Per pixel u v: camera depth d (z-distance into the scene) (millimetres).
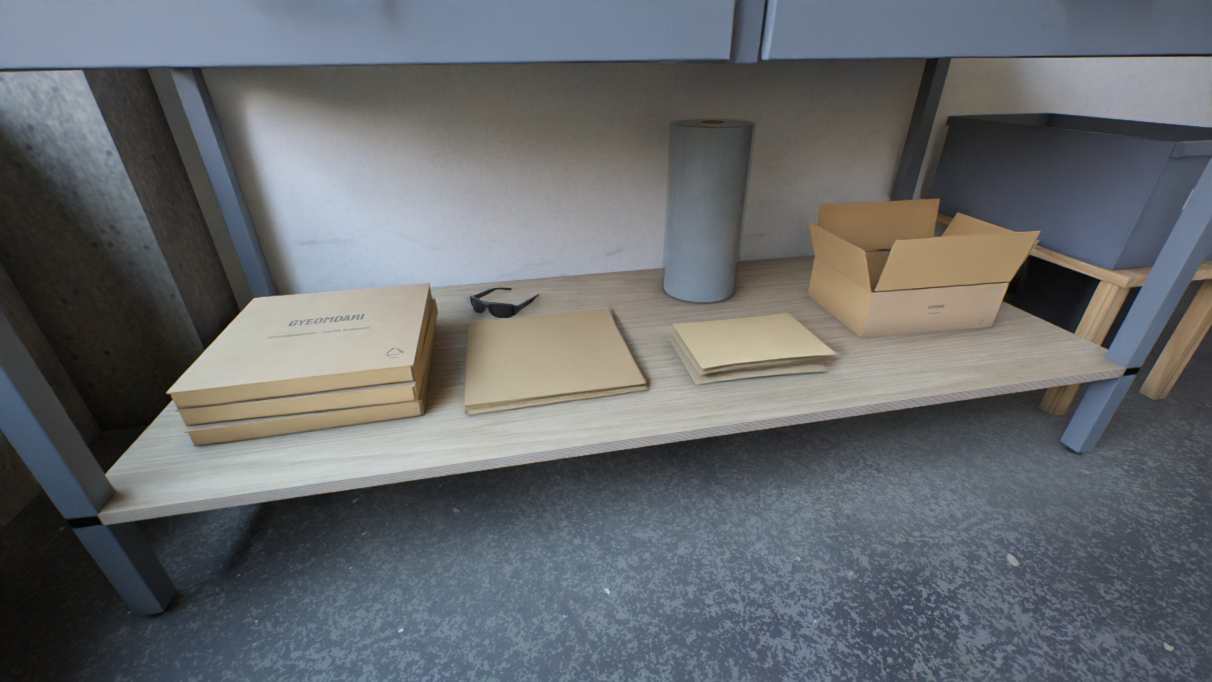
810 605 795
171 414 875
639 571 850
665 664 719
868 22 570
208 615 790
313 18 470
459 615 786
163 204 1062
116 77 965
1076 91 1508
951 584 824
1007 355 1018
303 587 831
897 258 990
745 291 1311
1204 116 1640
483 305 1185
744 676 704
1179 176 980
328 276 1325
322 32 477
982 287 1072
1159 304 914
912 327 1094
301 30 473
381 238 1307
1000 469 1051
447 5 486
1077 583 823
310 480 733
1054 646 736
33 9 430
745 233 1507
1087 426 1051
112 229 1004
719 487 1015
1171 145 948
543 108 1241
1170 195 998
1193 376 1346
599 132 1293
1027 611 783
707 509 966
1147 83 1543
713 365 918
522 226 1365
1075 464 1062
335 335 904
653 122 1308
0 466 951
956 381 939
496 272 1410
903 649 734
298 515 963
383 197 1263
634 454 1102
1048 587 817
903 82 1390
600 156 1321
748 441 1136
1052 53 630
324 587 830
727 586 825
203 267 1180
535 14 504
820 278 1222
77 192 965
